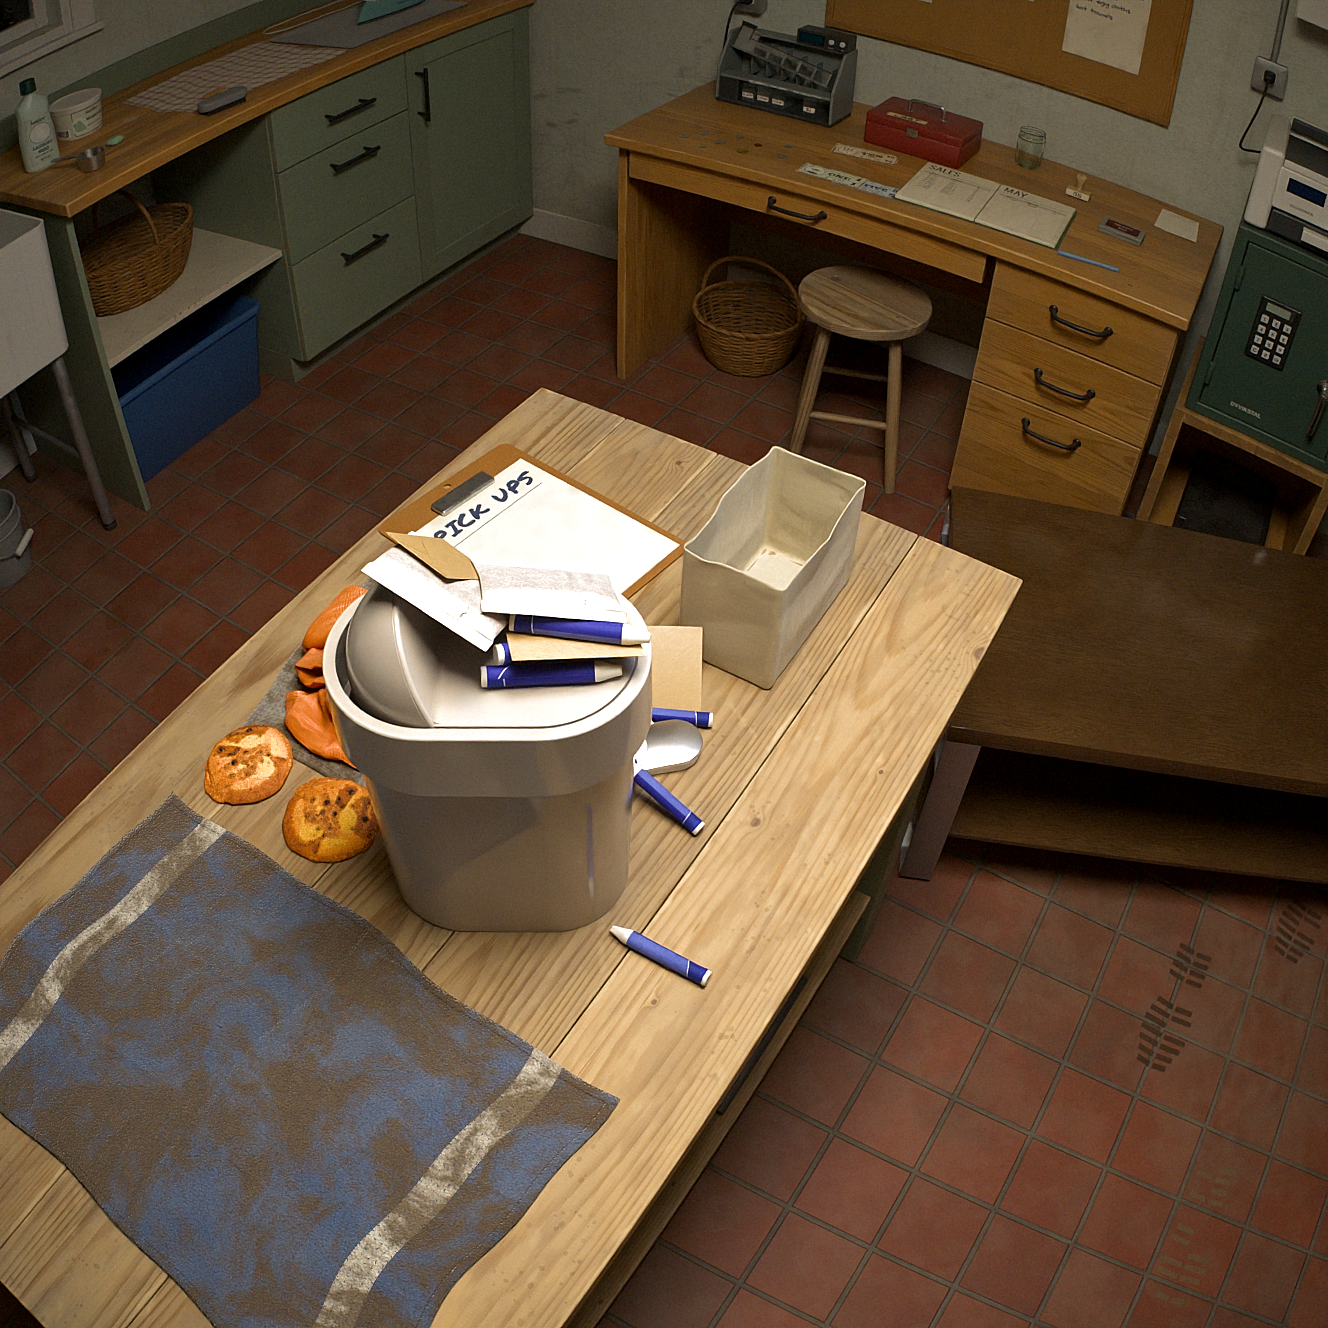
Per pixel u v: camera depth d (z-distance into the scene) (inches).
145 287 100.06
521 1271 32.43
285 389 121.47
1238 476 112.27
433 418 117.59
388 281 124.27
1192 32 84.84
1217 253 98.94
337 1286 31.43
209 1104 35.35
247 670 48.84
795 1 105.07
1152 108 92.22
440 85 115.50
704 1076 37.35
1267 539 107.93
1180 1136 67.76
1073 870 82.62
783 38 101.97
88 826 42.89
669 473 58.39
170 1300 30.42
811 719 47.91
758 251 130.11
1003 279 90.21
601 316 131.81
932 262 92.91
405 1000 38.63
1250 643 74.79
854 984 76.37
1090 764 81.33
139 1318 29.78
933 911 80.30
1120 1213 64.30
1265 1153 66.25
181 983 38.42
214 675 48.58
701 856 43.33
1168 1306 59.42
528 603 32.23
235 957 39.33
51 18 90.02
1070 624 75.34
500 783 32.74
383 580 30.68
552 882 38.11
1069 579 78.33
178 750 45.74
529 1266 32.56
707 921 41.45
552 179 138.30
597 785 34.70
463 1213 33.50
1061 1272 61.81
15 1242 30.80
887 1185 66.50
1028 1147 67.95
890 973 76.94
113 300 98.68
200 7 104.46
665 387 122.01
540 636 32.55
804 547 53.65
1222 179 93.40
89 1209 32.19
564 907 39.58
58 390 102.37
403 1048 37.42
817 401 121.21
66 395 93.13
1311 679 72.64
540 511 55.93
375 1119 35.57
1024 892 81.35
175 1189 33.06
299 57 102.95
